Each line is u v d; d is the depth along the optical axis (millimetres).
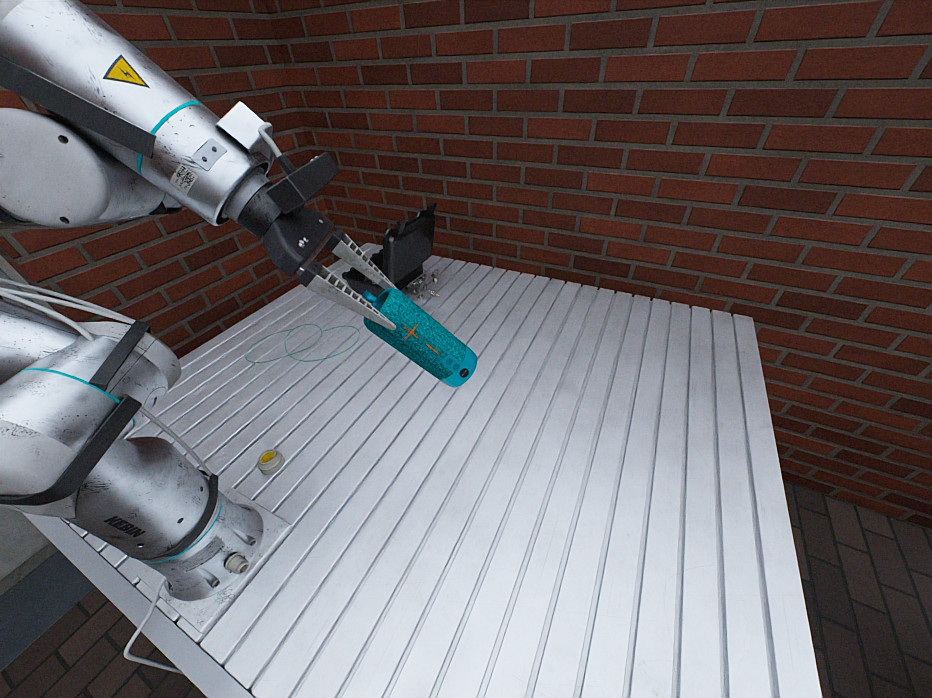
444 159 1385
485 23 1066
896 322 1046
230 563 579
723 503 674
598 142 1117
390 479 739
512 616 554
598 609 556
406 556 625
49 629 1255
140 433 858
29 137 309
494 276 1376
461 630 552
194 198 358
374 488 726
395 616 560
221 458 795
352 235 1873
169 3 1105
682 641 522
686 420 838
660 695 480
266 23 1361
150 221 1207
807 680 486
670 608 553
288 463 785
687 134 1007
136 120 318
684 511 669
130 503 436
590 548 623
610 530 649
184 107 336
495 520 667
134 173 380
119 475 415
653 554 612
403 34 1186
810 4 780
